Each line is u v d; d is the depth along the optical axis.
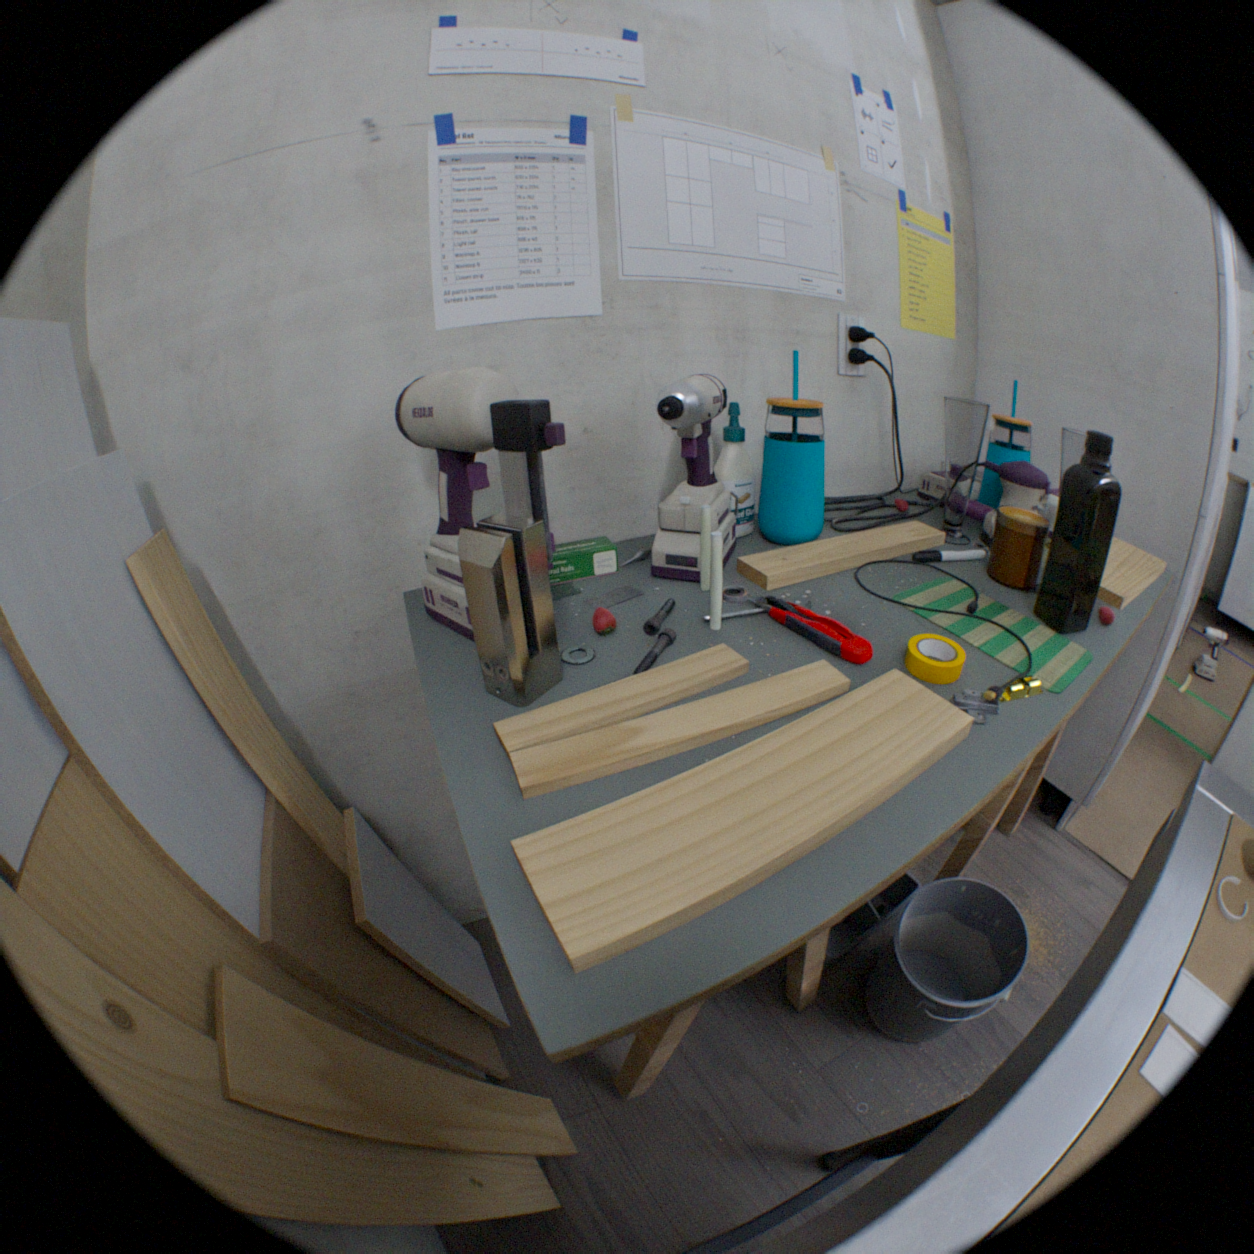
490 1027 0.774
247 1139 0.153
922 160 0.694
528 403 0.391
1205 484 0.554
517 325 0.588
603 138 0.504
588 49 0.418
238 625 0.571
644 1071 0.572
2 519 0.167
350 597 0.635
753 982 0.850
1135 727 0.964
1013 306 0.835
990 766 0.336
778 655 0.494
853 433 0.900
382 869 0.671
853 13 0.470
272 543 0.558
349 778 0.736
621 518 0.769
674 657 0.500
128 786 0.266
